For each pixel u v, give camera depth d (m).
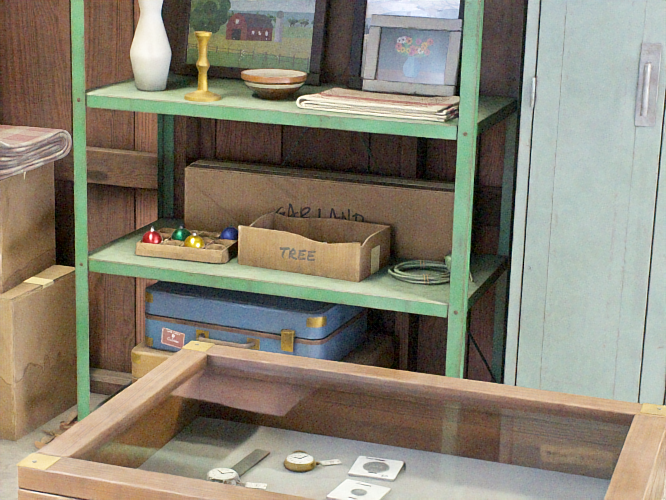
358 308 3.405
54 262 3.784
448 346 3.031
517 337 2.974
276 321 3.231
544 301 2.935
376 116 2.996
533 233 2.910
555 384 2.967
